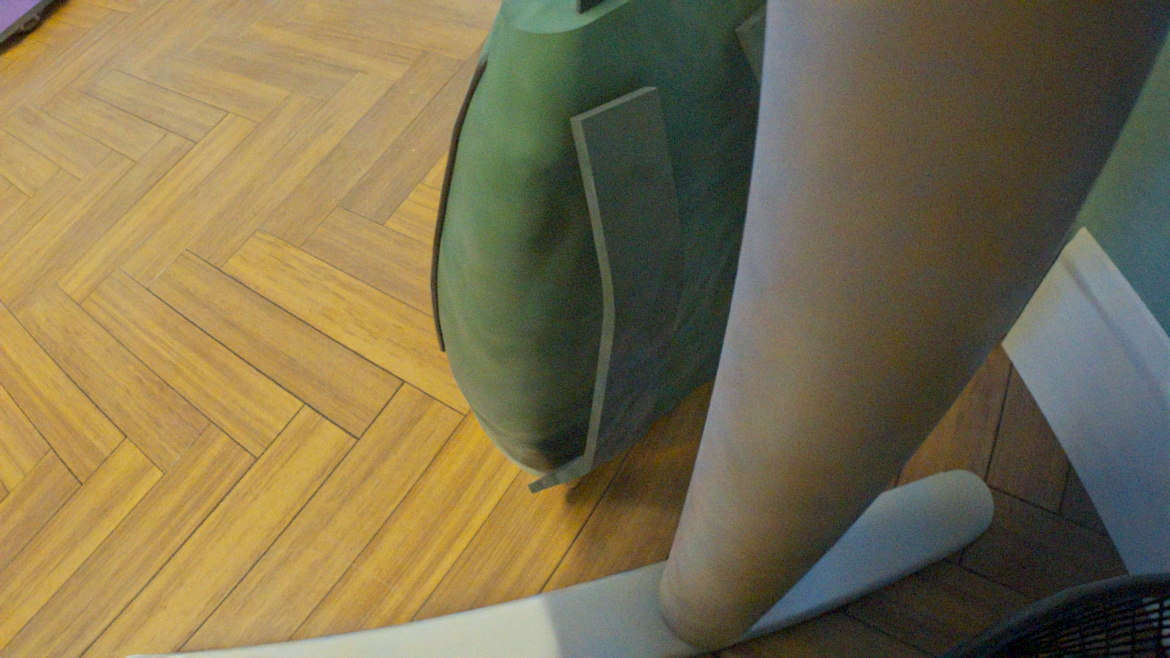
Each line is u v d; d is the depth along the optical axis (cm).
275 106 102.2
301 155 92.7
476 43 97.1
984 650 13.1
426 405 62.7
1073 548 32.3
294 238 82.8
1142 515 28.1
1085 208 34.2
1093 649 15.0
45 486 69.1
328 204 84.9
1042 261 9.2
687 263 39.5
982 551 35.8
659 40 29.6
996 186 8.1
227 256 84.4
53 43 146.5
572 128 29.4
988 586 34.1
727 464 20.0
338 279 76.4
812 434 15.0
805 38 9.9
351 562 54.5
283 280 78.9
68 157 112.0
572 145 30.7
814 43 9.7
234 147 98.8
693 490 25.6
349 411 64.8
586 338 39.7
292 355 71.5
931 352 11.1
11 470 71.9
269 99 103.9
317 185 87.8
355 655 45.2
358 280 75.5
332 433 63.8
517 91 30.1
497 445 52.1
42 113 125.8
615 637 39.8
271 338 73.8
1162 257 27.4
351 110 95.8
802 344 13.5
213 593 56.0
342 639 46.4
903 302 10.6
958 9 7.0
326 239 81.1
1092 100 6.6
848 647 36.2
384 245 77.6
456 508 55.0
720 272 42.9
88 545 62.7
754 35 30.0
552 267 34.9
